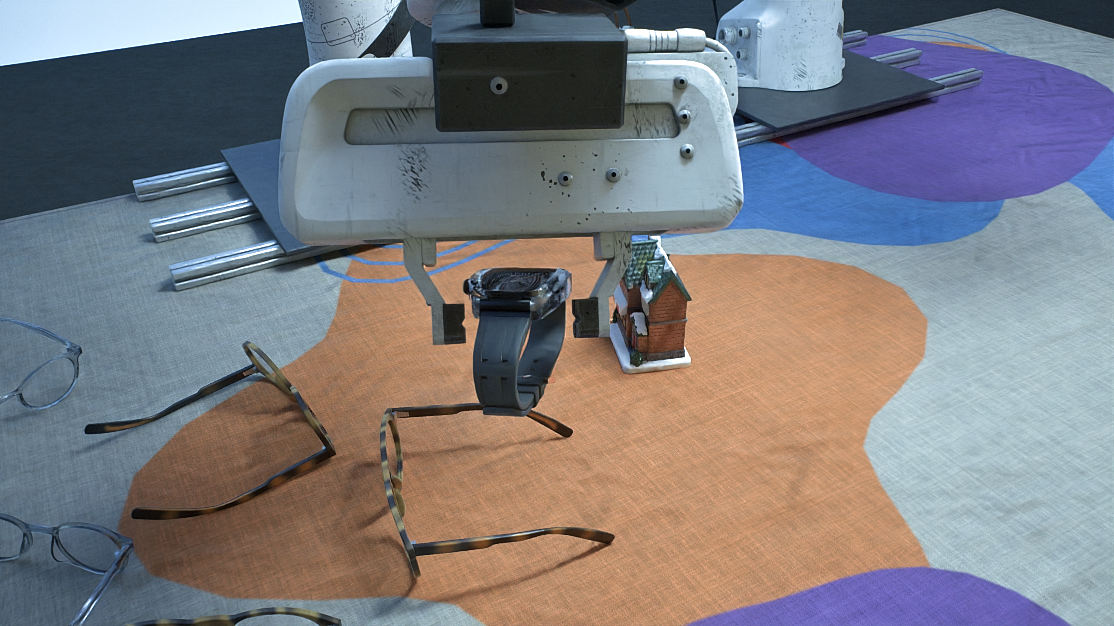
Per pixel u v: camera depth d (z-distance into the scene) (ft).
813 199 3.485
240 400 2.526
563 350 2.696
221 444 2.376
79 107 11.799
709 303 2.894
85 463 2.326
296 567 2.031
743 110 4.018
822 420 2.415
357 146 1.288
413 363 2.655
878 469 2.259
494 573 2.007
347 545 2.082
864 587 1.960
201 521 2.152
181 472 2.292
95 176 10.044
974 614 1.899
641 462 2.292
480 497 2.200
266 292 2.993
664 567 2.013
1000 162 3.729
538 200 1.314
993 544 2.055
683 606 1.926
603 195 1.324
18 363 2.689
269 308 2.913
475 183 1.305
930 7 14.939
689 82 1.336
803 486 2.214
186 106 11.781
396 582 1.991
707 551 2.049
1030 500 2.165
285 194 1.271
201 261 3.038
